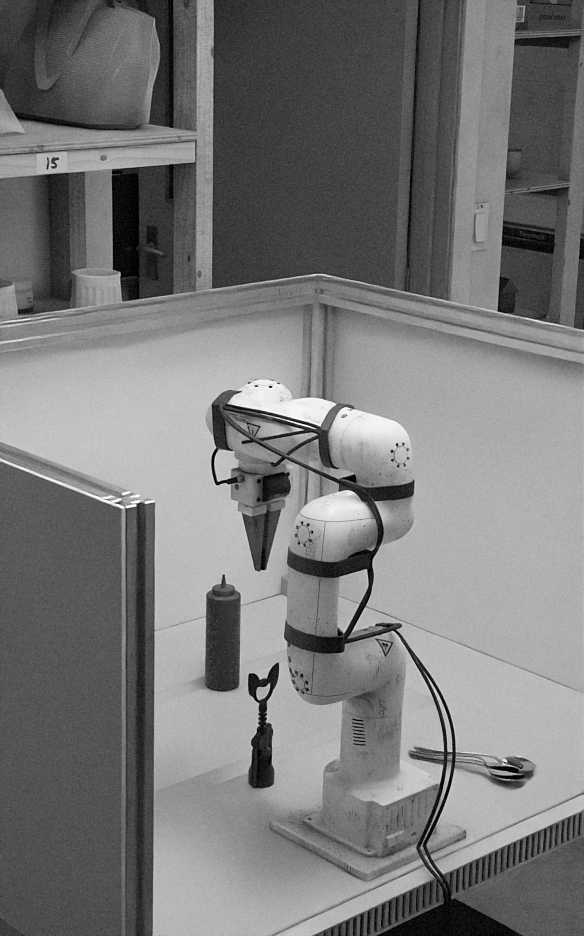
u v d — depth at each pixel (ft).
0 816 7.252
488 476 9.892
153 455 10.053
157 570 10.269
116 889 6.722
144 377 9.882
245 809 8.314
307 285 10.362
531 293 28.702
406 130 14.208
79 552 6.514
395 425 7.557
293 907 7.508
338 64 14.527
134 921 6.782
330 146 14.757
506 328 9.430
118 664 6.458
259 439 7.485
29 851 7.134
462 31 13.770
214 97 15.673
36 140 9.761
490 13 13.955
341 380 10.621
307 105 14.865
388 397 10.356
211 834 8.083
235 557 10.658
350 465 7.611
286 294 10.309
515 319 9.486
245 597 10.790
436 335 9.990
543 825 8.263
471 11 13.751
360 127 14.475
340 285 10.293
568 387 9.366
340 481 7.430
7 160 9.582
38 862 7.098
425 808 7.952
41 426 9.494
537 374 9.504
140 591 6.455
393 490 7.532
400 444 7.532
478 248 14.455
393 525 7.576
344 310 10.496
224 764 8.749
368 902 7.579
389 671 7.775
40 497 6.637
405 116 14.165
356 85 14.425
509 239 21.812
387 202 14.406
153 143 10.195
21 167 9.651
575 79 15.392
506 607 9.970
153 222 16.590
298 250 15.254
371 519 7.485
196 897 7.568
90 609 6.527
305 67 14.803
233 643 9.507
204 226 10.592
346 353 10.548
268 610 10.717
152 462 10.060
